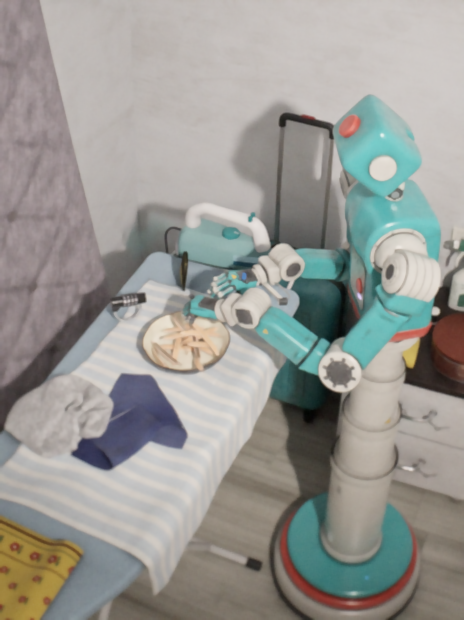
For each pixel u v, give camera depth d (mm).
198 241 2017
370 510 2012
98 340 1779
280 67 2433
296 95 2457
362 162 1477
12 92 1885
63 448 1512
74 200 2130
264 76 2467
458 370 2187
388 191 1514
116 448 1526
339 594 2053
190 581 2212
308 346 1584
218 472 1588
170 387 1678
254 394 1698
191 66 2547
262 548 2315
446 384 2197
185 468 1503
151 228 2928
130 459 1520
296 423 2719
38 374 2044
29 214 1977
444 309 2448
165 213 2869
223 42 2465
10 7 1840
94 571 1319
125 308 1869
